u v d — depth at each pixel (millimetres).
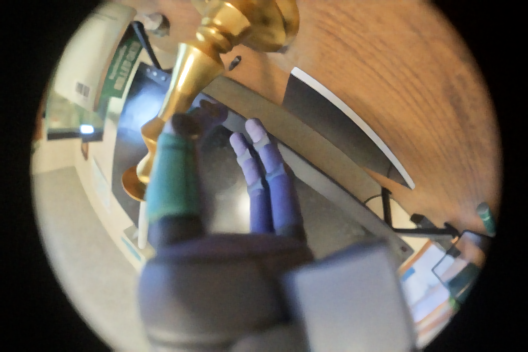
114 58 194
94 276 527
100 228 885
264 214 63
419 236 163
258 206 66
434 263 1187
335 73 88
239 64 198
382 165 166
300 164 232
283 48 95
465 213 62
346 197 227
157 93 260
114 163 351
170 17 101
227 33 60
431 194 113
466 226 67
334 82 100
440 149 57
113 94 254
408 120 69
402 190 210
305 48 80
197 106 53
